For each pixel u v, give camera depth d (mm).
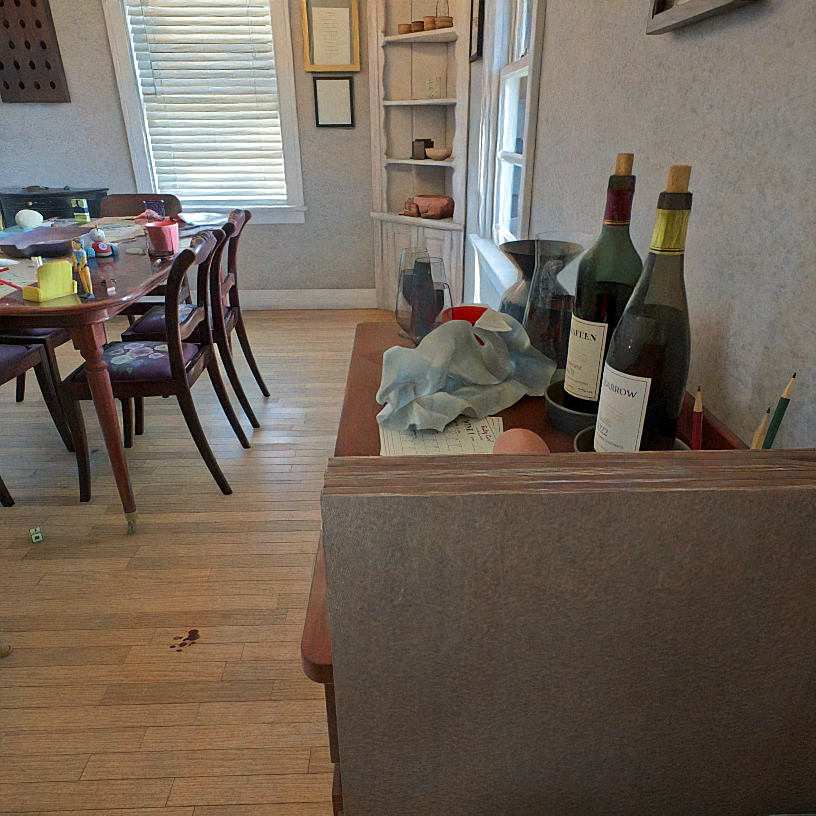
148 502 2086
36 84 3609
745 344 730
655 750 368
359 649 331
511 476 308
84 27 3539
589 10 1282
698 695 350
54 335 2367
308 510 2035
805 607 326
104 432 1767
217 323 2382
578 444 705
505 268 2225
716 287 793
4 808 1160
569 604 321
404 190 3937
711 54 799
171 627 1569
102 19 3525
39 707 1359
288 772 1216
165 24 3553
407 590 315
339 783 551
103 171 3865
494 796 382
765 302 690
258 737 1286
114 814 1147
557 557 309
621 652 336
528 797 383
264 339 3653
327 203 3975
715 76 790
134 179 3888
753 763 374
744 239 729
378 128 3743
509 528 301
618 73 1124
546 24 1634
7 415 2720
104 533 1930
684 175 546
